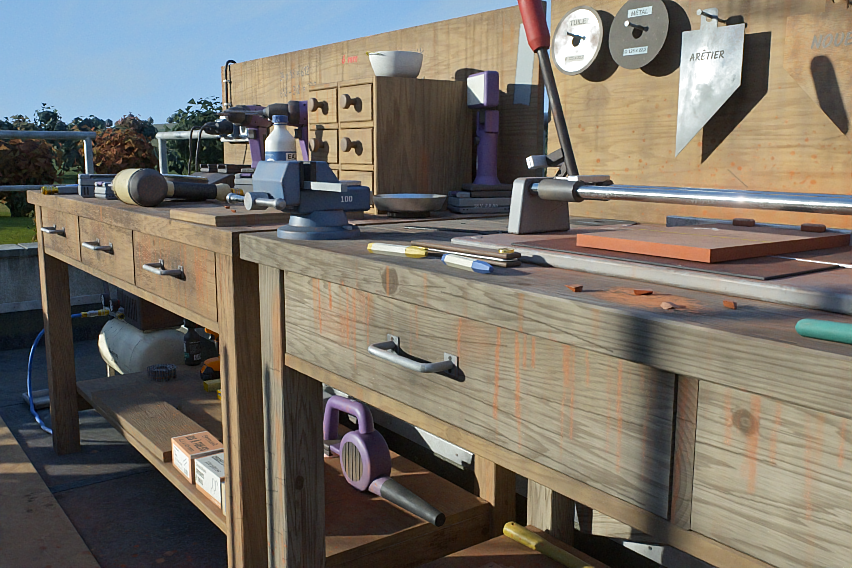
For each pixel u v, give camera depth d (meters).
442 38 1.840
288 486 1.231
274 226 1.355
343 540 1.579
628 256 0.823
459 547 1.718
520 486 1.858
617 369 0.678
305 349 1.135
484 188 1.628
